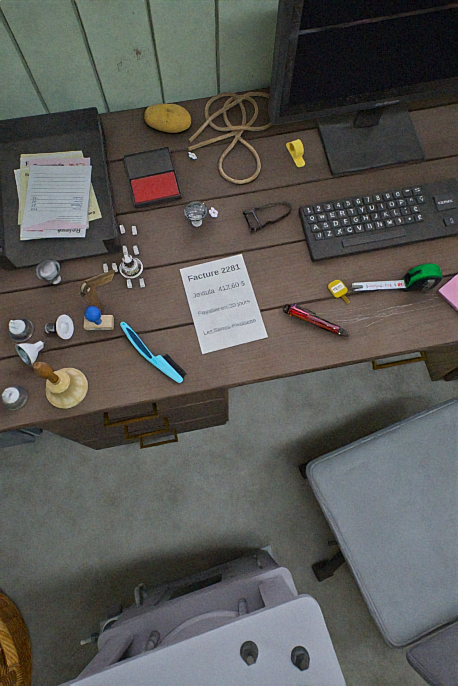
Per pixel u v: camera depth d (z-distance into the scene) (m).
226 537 1.551
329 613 1.482
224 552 1.537
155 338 0.976
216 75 1.158
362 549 1.112
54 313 0.995
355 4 0.791
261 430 1.660
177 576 1.516
